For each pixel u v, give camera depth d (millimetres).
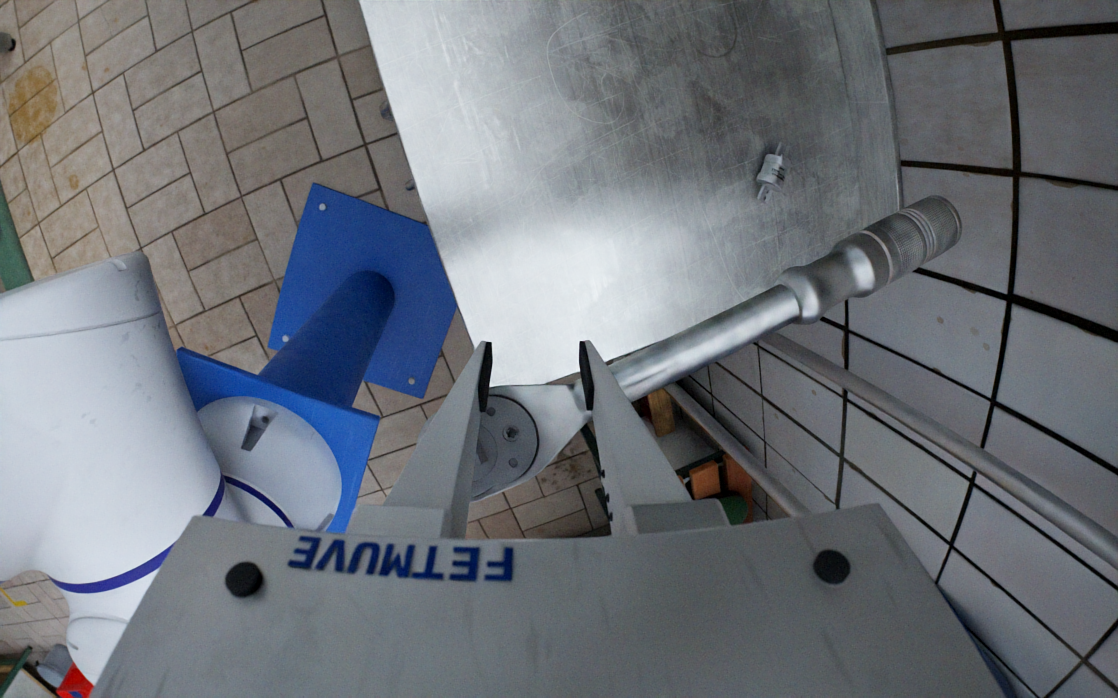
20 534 127
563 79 370
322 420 448
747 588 58
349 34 967
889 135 402
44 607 1198
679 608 56
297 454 407
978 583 419
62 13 672
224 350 1142
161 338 222
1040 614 313
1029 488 292
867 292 165
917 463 518
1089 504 258
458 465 104
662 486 98
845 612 53
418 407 1343
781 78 412
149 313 211
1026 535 341
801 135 438
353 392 674
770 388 884
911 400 509
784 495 553
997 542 386
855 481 674
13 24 612
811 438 781
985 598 406
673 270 454
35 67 694
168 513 204
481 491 159
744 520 1101
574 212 413
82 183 867
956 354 417
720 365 1096
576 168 400
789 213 465
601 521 1661
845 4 373
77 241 912
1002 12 227
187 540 59
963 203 353
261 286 1120
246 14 872
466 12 332
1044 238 274
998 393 367
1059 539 294
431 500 92
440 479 99
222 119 949
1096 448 250
